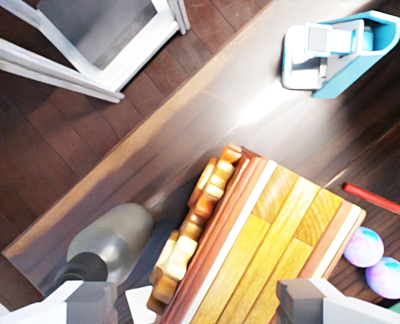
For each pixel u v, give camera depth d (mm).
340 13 267
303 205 147
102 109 1197
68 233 300
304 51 211
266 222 148
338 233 148
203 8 1138
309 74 259
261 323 155
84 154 1222
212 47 1155
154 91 1182
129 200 294
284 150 283
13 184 1246
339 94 275
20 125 1214
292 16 268
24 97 1199
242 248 151
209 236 154
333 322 73
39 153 1227
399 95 274
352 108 277
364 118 278
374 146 281
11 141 1224
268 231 150
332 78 239
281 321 87
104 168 290
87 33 919
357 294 299
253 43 272
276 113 279
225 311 155
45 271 306
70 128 1210
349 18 214
